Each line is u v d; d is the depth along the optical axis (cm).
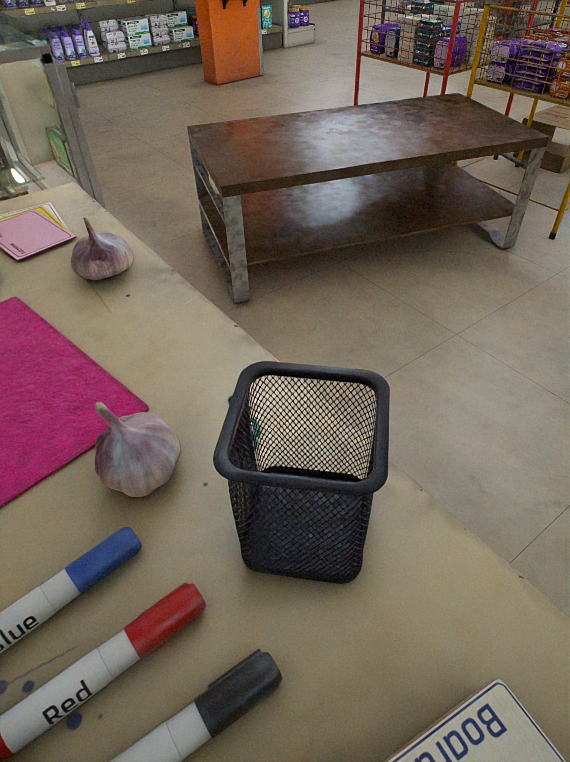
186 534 31.3
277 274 200.0
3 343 44.7
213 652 26.4
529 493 125.6
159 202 249.1
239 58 399.8
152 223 233.2
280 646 26.5
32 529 31.7
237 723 24.1
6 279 52.7
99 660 24.6
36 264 54.8
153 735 22.5
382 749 23.3
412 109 205.8
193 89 393.7
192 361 42.9
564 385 152.6
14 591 28.9
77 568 28.0
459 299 185.6
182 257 210.8
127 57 414.6
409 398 149.9
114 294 50.4
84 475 34.6
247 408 27.8
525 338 168.9
